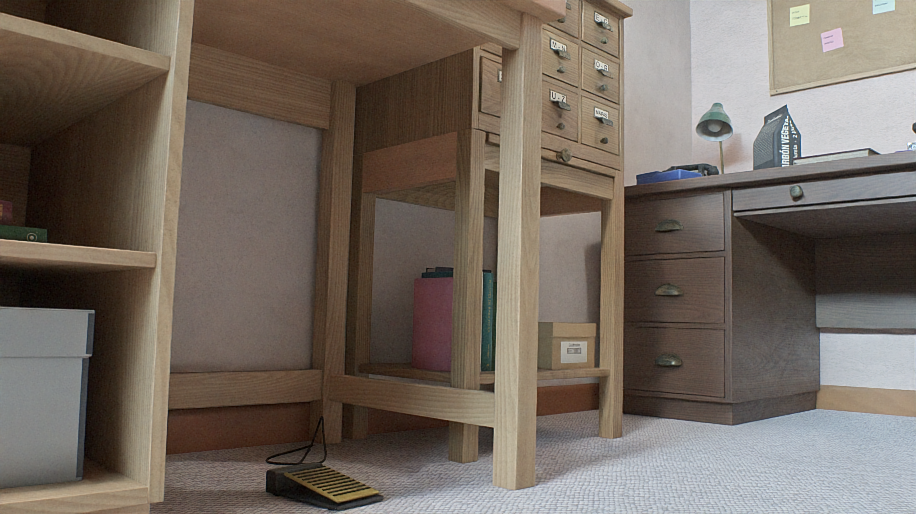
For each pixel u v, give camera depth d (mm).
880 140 2616
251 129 1686
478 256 1567
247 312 1658
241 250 1655
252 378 1583
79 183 1101
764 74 2951
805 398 2596
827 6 2776
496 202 2188
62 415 836
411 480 1337
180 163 880
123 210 956
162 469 846
